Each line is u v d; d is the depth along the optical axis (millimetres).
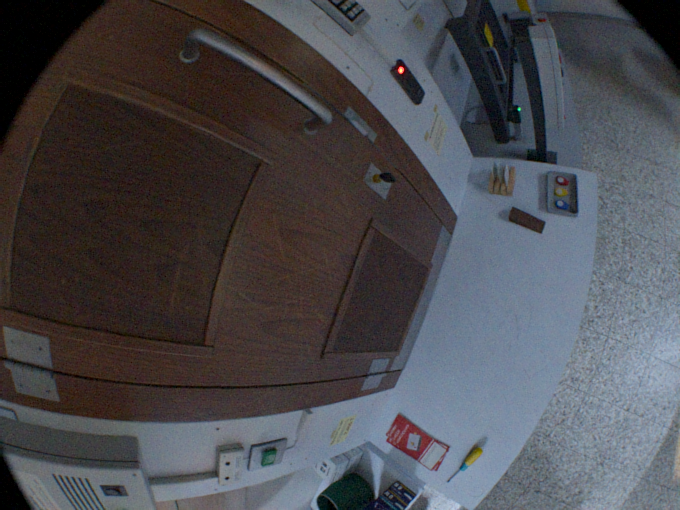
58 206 72
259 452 357
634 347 534
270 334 324
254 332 303
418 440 610
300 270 330
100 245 125
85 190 94
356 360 502
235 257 248
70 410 101
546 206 482
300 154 265
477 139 736
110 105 75
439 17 459
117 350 160
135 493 128
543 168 486
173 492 227
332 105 265
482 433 499
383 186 391
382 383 634
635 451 366
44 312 77
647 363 460
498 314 547
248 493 588
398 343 616
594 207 378
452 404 578
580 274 406
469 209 648
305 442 465
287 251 304
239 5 96
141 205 150
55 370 89
